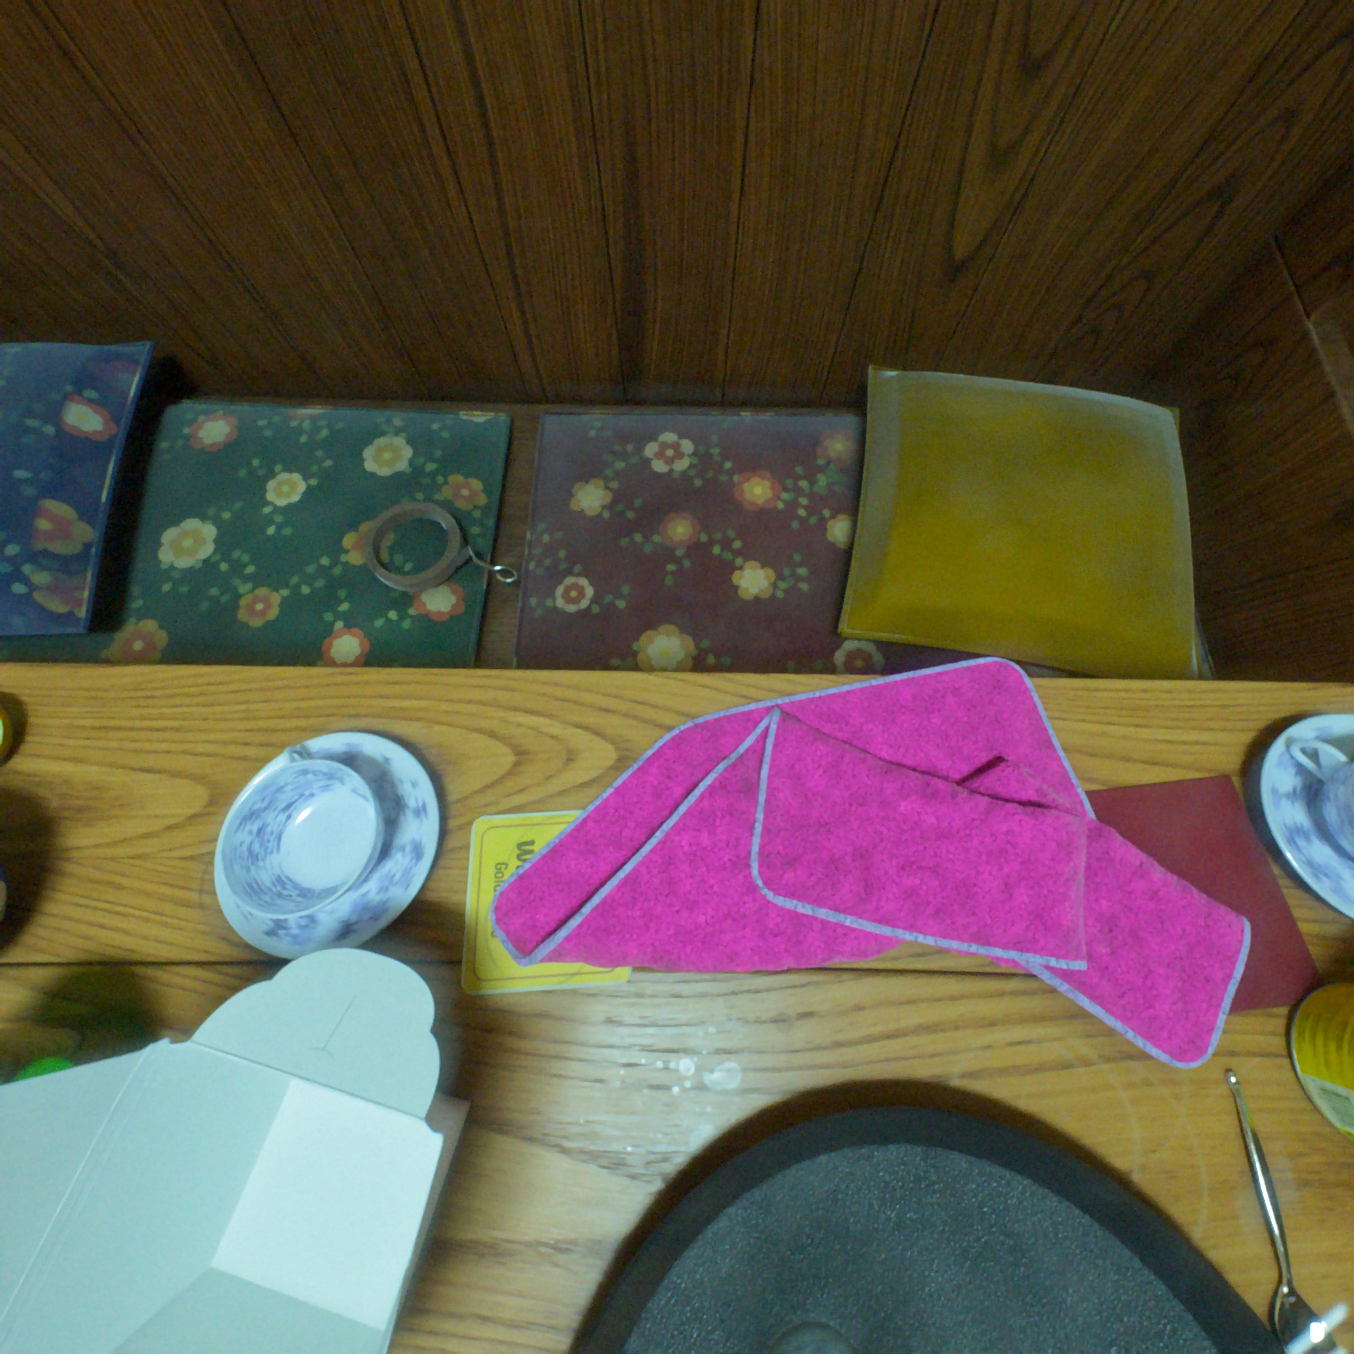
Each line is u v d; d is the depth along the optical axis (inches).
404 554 27.77
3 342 30.75
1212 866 13.81
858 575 25.02
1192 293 27.05
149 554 27.76
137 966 13.25
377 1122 12.23
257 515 28.44
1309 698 15.23
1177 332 28.90
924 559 23.54
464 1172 11.99
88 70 20.41
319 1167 11.99
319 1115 12.27
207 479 29.11
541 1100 12.37
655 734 14.89
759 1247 11.45
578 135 21.60
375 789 14.11
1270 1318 11.35
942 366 30.75
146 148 22.46
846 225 24.31
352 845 13.54
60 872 13.86
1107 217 24.04
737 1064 12.57
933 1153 11.92
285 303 28.13
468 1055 12.63
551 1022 12.82
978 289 26.85
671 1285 11.27
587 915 12.53
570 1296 11.39
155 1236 10.30
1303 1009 12.73
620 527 28.30
